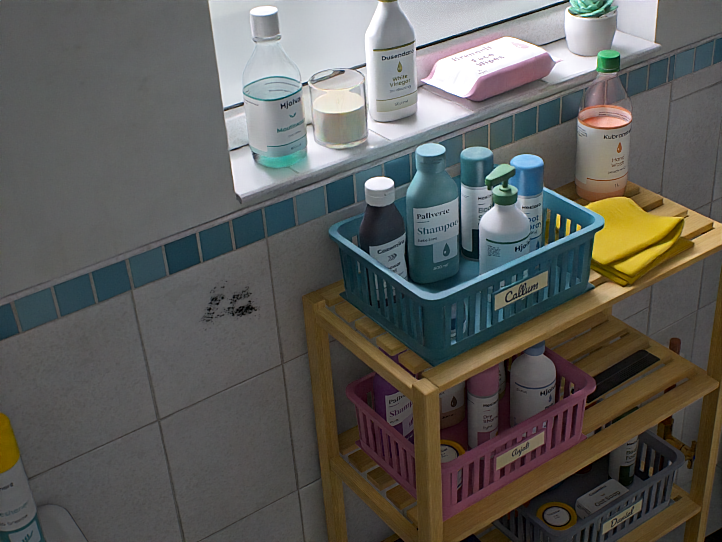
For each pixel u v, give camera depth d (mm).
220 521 1652
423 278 1526
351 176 1520
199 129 1351
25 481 1283
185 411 1520
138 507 1543
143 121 1301
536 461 1602
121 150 1300
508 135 1671
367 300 1461
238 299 1491
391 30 1515
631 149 1862
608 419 1699
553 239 1542
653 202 1703
